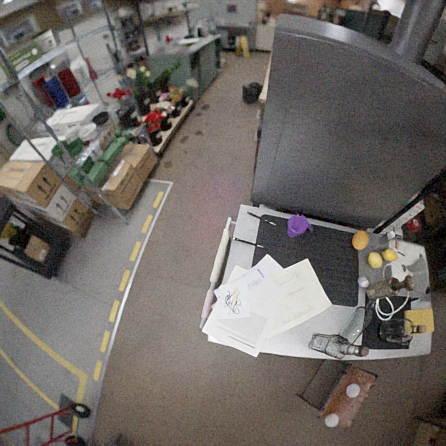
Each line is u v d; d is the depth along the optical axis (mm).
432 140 342
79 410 888
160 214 1886
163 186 2051
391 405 915
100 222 1859
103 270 1616
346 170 576
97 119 1267
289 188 745
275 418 1029
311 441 885
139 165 1776
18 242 1317
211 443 931
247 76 3478
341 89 355
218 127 2528
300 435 928
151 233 1791
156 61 2168
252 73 3578
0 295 1392
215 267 817
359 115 395
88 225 1804
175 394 1141
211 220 1844
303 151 567
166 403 1099
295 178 686
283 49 315
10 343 1145
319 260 727
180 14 2266
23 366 1057
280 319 631
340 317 619
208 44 2469
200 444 924
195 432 981
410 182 504
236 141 2373
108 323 1391
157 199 1972
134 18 3521
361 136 447
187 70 2273
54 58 2159
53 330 1305
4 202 989
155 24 1878
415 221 788
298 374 1198
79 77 995
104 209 1935
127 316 1430
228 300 668
